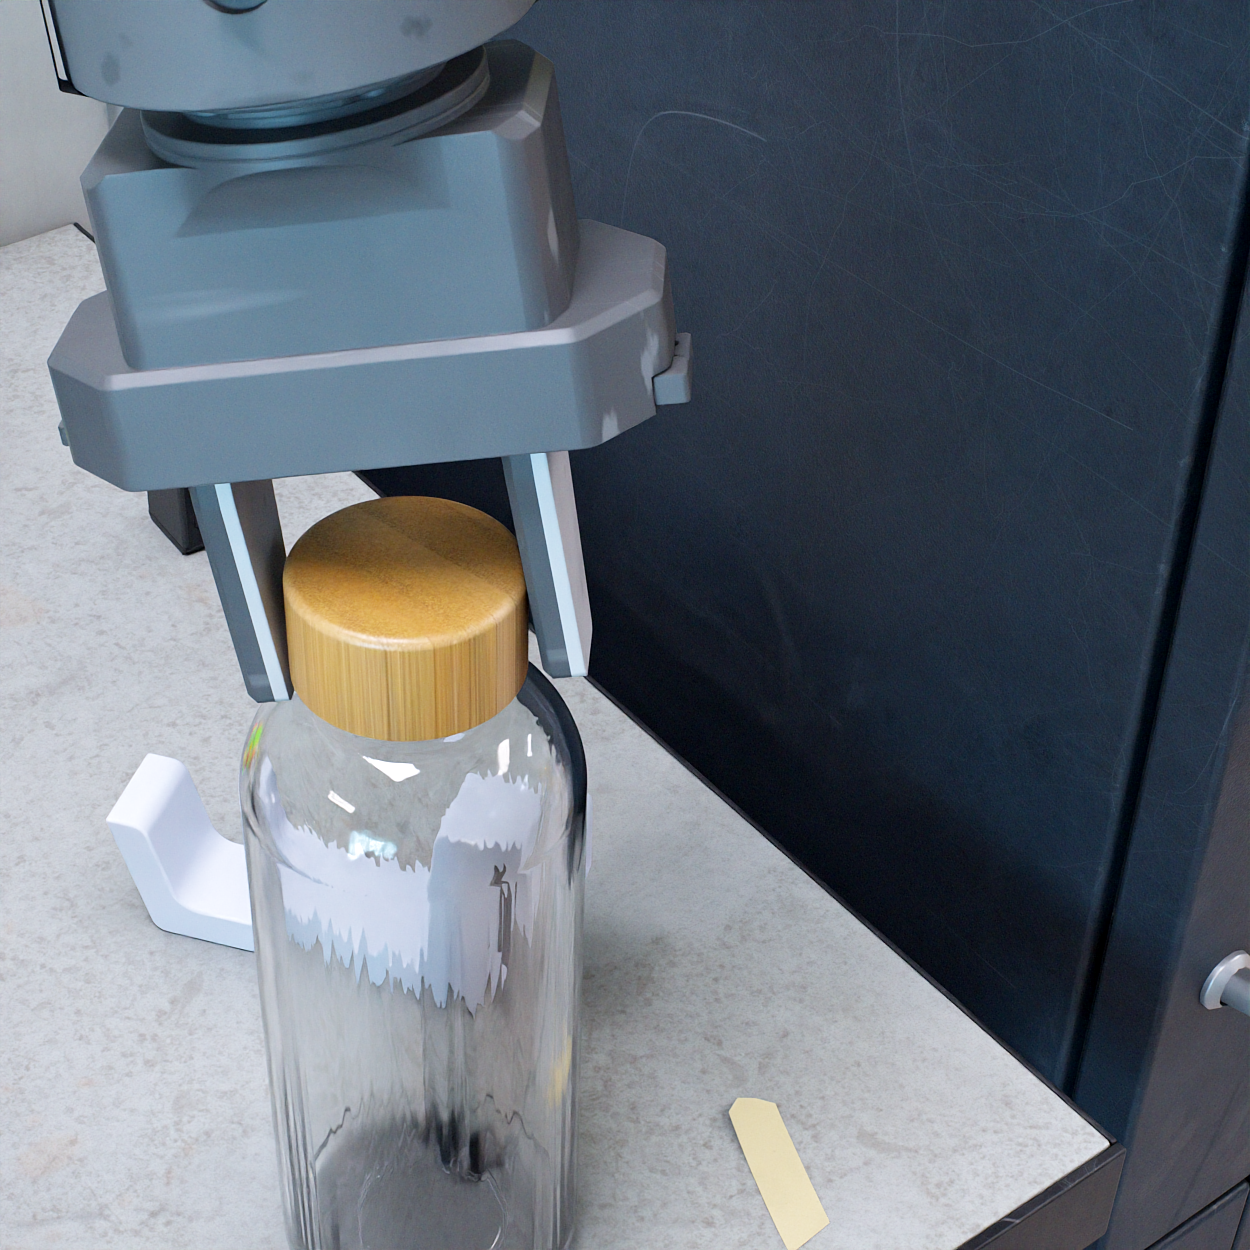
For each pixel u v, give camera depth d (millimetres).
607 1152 666
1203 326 616
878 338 725
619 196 808
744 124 739
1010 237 662
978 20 640
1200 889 708
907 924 829
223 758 784
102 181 444
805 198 728
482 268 450
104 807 765
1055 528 692
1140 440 650
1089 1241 689
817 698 823
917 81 669
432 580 503
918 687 774
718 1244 643
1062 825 740
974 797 771
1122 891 731
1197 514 652
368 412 463
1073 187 635
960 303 689
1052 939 765
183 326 459
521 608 505
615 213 813
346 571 505
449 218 445
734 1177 661
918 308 705
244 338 459
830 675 812
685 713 897
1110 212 628
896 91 677
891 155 689
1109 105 614
